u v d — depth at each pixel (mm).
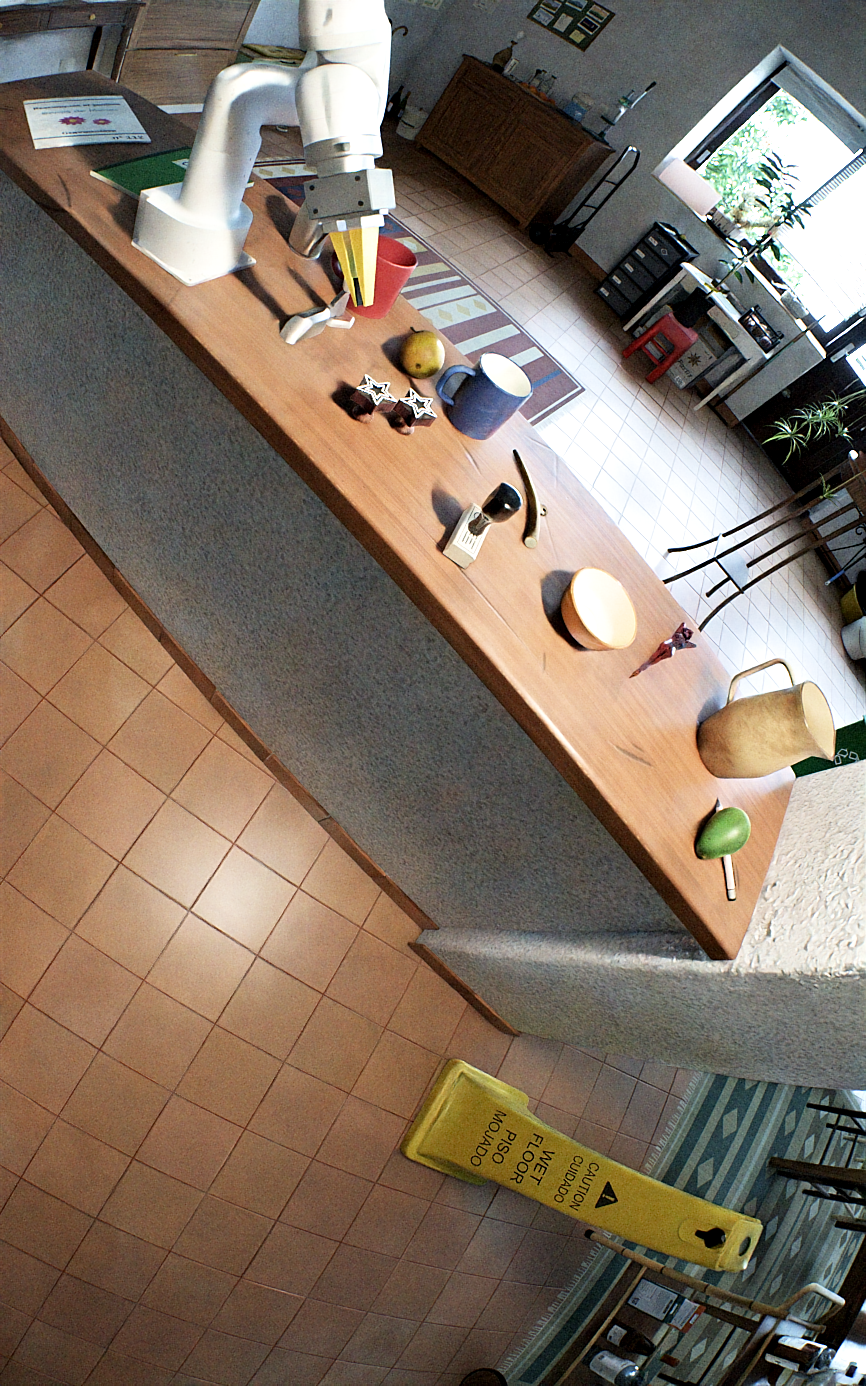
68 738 1252
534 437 796
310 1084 1248
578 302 3328
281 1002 1290
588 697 672
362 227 458
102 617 1375
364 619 812
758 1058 760
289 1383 871
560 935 1039
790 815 811
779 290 3169
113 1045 1081
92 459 1063
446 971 1424
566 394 2746
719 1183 1686
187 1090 1118
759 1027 705
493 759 825
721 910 678
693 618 2606
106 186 591
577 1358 962
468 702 780
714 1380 1318
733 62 1946
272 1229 1065
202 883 1300
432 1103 1326
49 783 1201
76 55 1555
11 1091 934
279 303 654
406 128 3248
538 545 716
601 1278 1351
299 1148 1176
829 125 2035
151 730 1355
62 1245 832
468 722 808
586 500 802
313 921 1394
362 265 496
